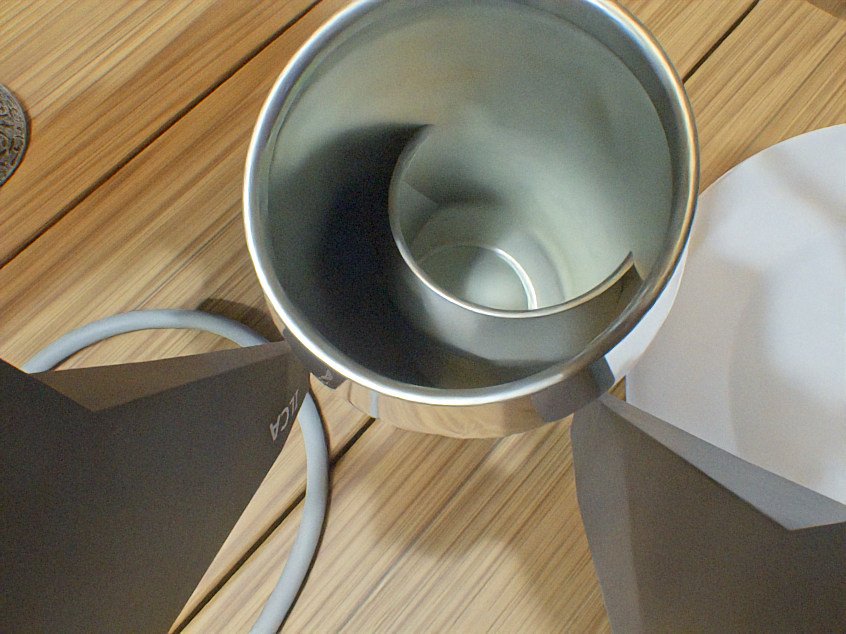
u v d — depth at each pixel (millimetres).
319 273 128
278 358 88
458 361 130
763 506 55
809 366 208
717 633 57
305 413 211
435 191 164
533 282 180
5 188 261
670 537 67
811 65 261
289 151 96
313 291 121
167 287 240
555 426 213
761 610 52
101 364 230
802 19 270
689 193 65
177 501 69
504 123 123
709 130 252
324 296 131
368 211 149
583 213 136
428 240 182
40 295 242
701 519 62
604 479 86
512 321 114
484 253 176
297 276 110
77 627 56
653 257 98
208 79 276
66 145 267
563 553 199
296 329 67
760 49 265
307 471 206
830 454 198
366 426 224
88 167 262
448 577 198
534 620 192
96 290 241
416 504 206
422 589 197
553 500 205
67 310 239
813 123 251
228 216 250
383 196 137
